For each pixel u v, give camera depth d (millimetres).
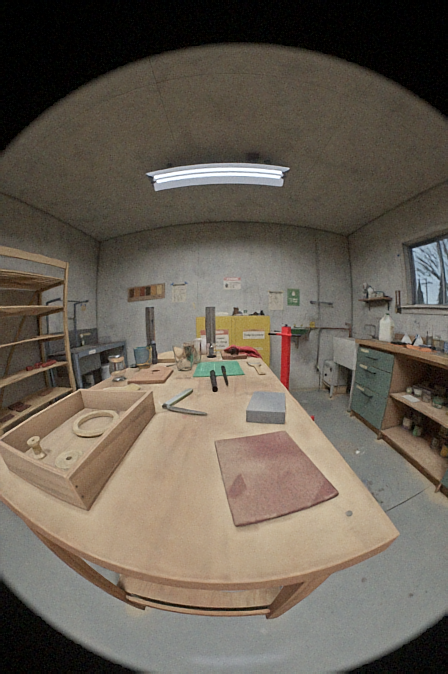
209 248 2522
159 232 2399
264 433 312
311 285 2723
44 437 217
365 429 1742
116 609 221
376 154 682
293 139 800
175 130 657
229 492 180
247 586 90
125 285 2540
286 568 96
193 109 465
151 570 86
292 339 2878
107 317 2619
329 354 2971
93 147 510
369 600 264
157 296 2612
